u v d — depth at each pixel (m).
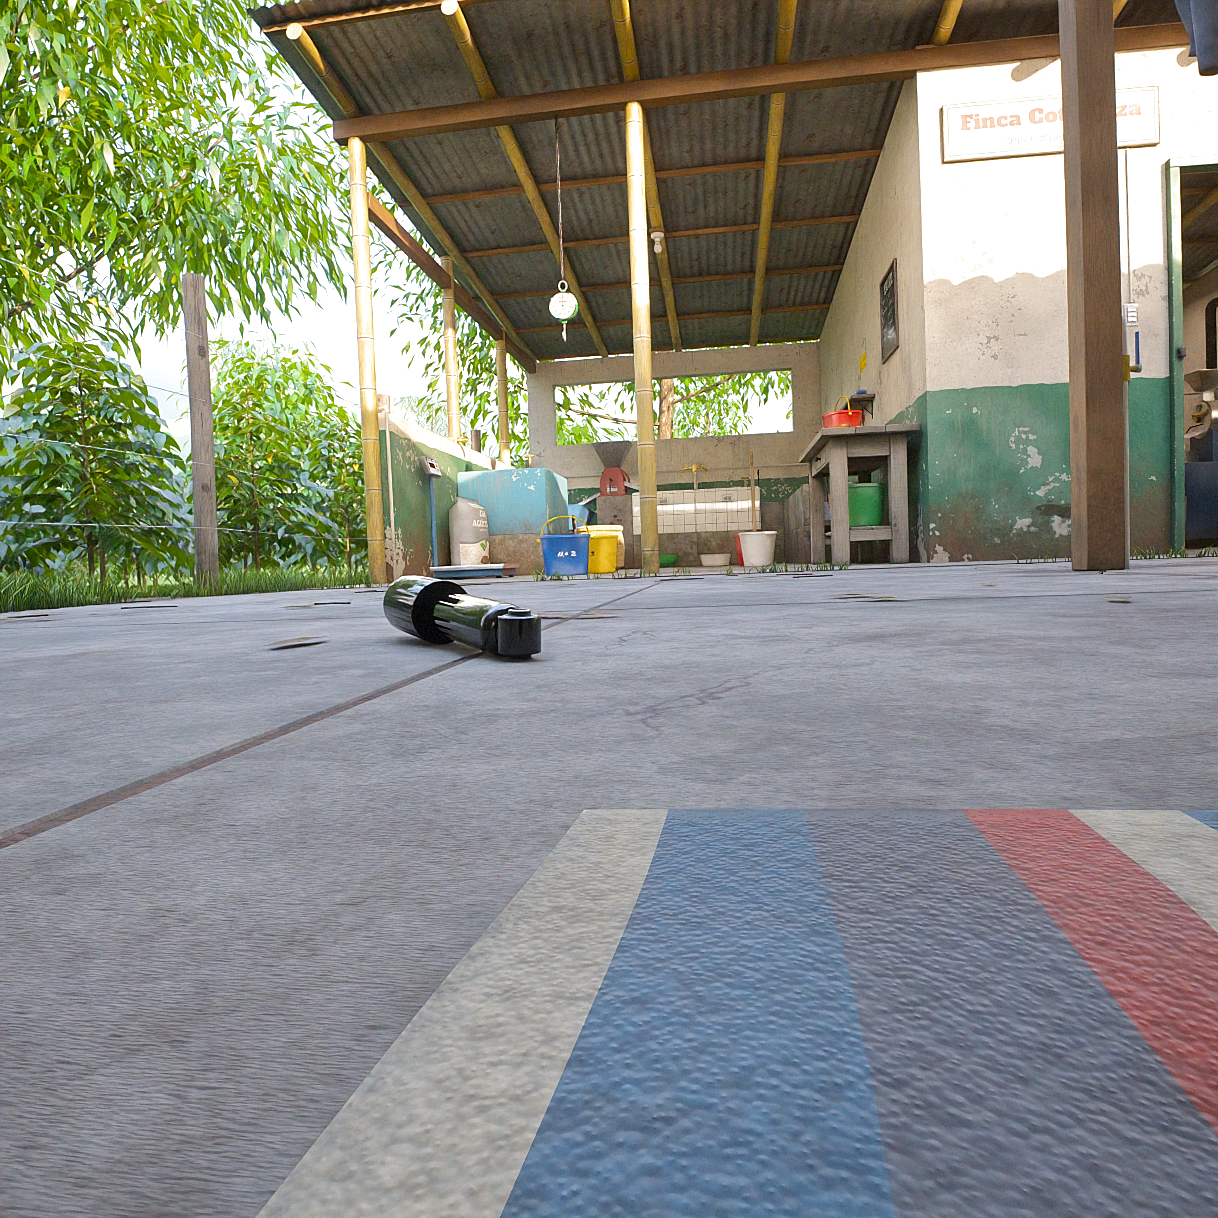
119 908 0.172
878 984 0.107
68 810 0.253
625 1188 0.072
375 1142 0.079
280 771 0.290
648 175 5.304
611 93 4.374
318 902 0.172
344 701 0.446
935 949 0.116
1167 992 0.105
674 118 4.893
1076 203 2.089
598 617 1.059
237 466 5.219
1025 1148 0.078
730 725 0.340
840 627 0.773
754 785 0.248
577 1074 0.089
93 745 0.349
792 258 6.845
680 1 3.958
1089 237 2.067
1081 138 2.054
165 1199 0.089
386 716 0.393
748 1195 0.071
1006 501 4.228
